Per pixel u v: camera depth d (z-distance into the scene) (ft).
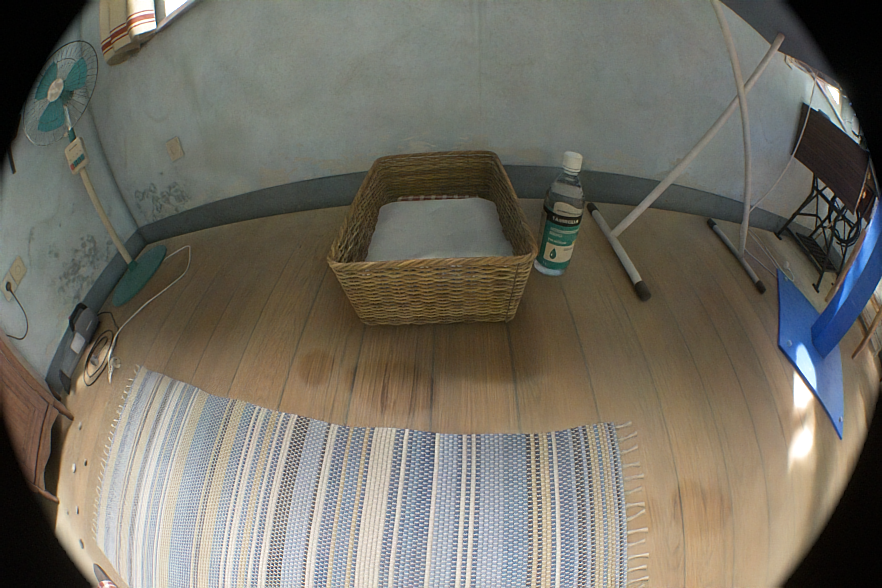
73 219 1.450
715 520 0.625
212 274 2.303
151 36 0.973
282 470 1.126
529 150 2.405
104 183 1.969
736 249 1.998
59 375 1.015
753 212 2.310
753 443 0.818
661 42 1.321
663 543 0.678
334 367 1.579
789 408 0.808
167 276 2.395
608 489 0.967
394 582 0.766
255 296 2.034
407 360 1.595
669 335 1.523
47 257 0.994
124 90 1.293
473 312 1.639
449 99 2.103
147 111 1.663
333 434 1.280
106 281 2.255
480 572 0.789
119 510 0.597
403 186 2.553
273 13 1.351
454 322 1.760
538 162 2.486
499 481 1.088
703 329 1.502
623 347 1.519
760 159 1.737
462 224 2.045
